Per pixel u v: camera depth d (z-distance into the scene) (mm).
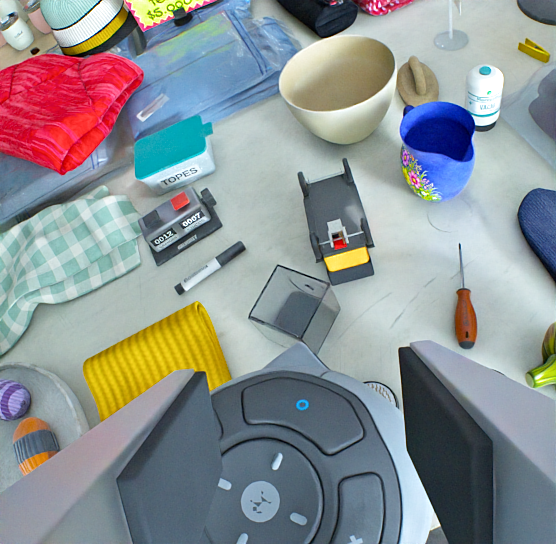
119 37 1030
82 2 964
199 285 685
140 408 53
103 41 1044
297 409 117
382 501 100
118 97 844
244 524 103
